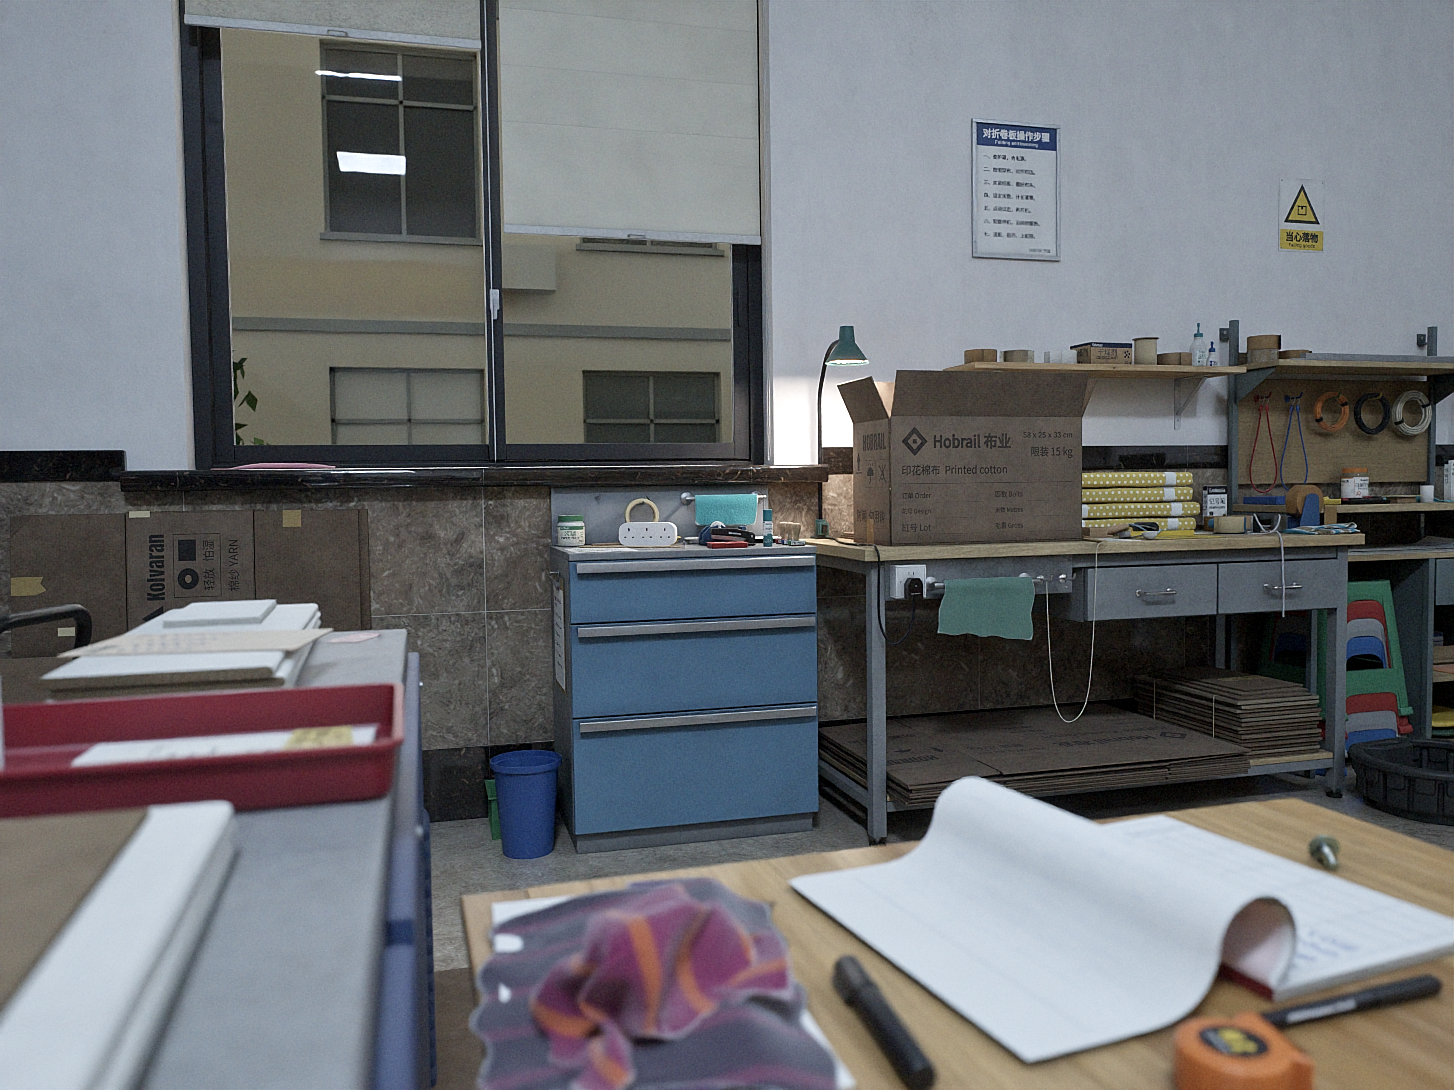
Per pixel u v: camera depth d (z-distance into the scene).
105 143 2.920
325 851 0.571
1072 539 3.087
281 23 3.043
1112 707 3.676
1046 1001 0.635
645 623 2.893
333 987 0.414
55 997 0.342
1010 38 3.602
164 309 2.976
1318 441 3.936
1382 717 3.607
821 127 3.444
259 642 1.069
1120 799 3.334
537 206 3.257
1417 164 4.060
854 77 3.466
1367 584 3.610
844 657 3.521
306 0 3.065
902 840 2.981
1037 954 0.697
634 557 2.878
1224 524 3.313
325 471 3.024
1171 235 3.795
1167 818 0.966
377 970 0.485
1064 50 3.656
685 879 0.809
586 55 3.278
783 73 3.404
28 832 0.498
